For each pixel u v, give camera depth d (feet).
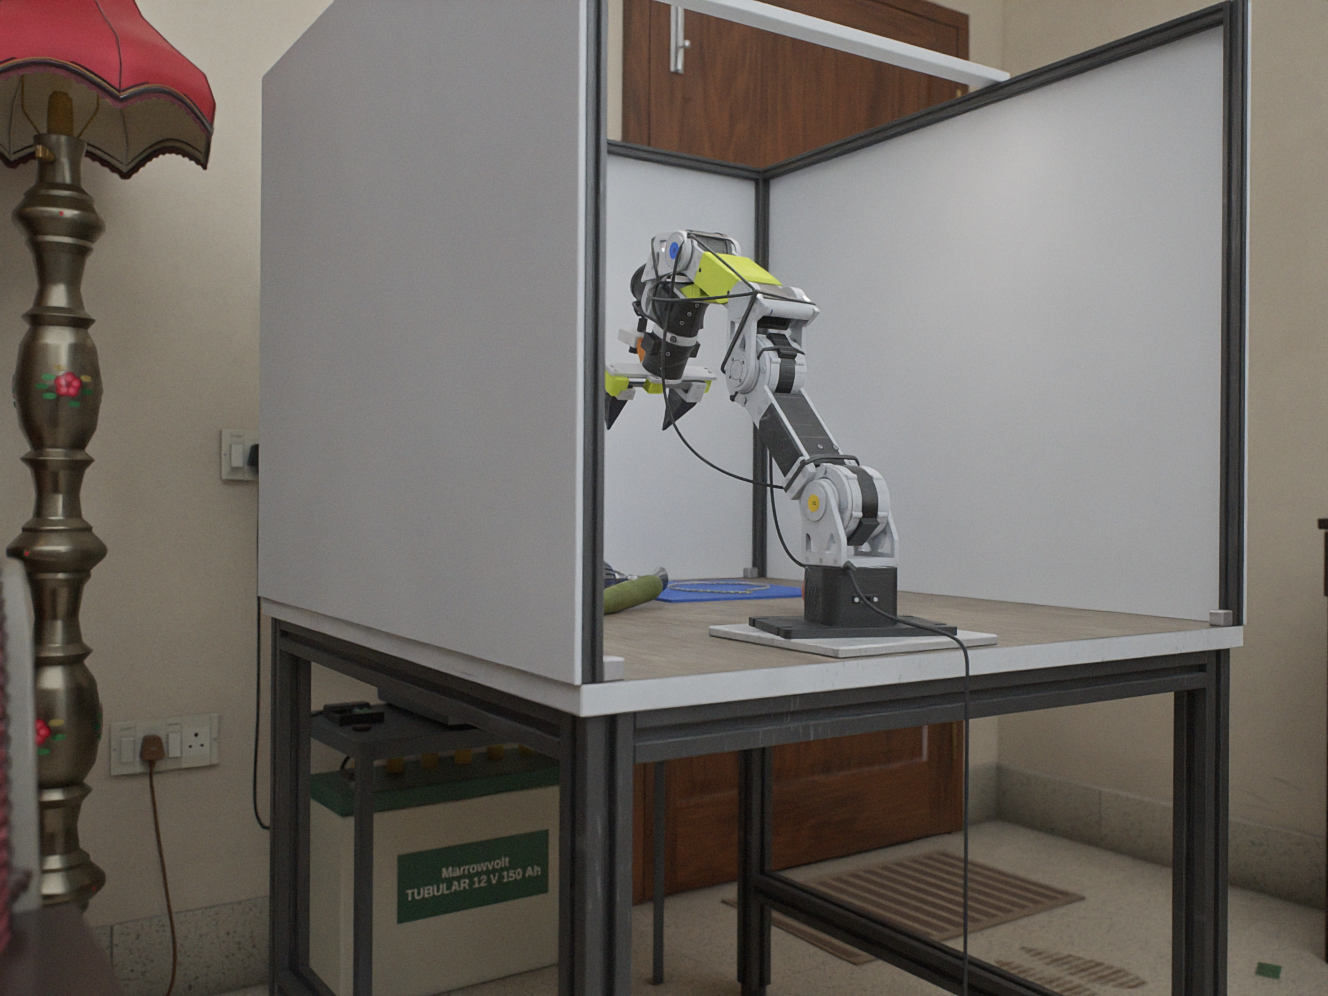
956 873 9.319
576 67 3.095
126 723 6.738
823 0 9.572
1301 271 8.787
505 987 7.154
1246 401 4.676
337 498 4.673
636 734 3.261
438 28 3.858
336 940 6.752
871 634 3.881
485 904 7.209
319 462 4.865
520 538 3.347
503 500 3.439
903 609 5.218
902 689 3.746
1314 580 8.698
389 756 6.235
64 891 5.644
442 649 3.852
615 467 6.681
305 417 5.027
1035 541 5.515
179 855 6.931
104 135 6.505
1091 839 10.147
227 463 7.045
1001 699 3.988
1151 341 5.020
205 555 7.005
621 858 3.199
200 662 6.992
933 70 5.481
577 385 3.084
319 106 4.893
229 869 7.092
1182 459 4.897
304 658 5.207
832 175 6.702
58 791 5.710
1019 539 5.592
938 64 5.407
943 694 3.888
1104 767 10.095
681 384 5.114
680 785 8.853
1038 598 5.499
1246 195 4.670
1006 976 5.531
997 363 5.708
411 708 6.821
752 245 7.184
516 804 7.326
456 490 3.717
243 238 7.120
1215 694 4.632
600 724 3.163
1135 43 5.016
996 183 5.720
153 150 6.462
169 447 6.889
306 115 5.040
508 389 3.416
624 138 8.605
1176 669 4.552
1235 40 4.647
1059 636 4.250
